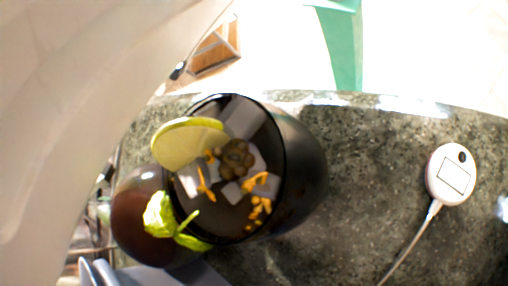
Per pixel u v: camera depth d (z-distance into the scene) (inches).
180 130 3.21
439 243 4.16
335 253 5.87
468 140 4.11
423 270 4.22
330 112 6.74
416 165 5.07
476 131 3.93
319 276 5.94
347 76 25.75
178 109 10.63
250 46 55.13
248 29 56.90
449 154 4.08
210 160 3.61
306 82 45.19
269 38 52.39
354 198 5.93
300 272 6.28
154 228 3.15
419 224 4.69
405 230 4.90
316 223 6.38
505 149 3.09
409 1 33.12
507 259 2.10
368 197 5.71
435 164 4.30
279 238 6.89
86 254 11.55
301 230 6.57
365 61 38.86
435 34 29.82
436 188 4.18
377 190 5.61
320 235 6.24
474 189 3.78
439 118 4.78
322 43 44.51
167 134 3.25
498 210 2.99
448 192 3.94
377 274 5.01
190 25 2.41
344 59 21.85
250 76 53.14
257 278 6.98
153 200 3.34
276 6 53.02
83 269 4.08
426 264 4.22
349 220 5.88
